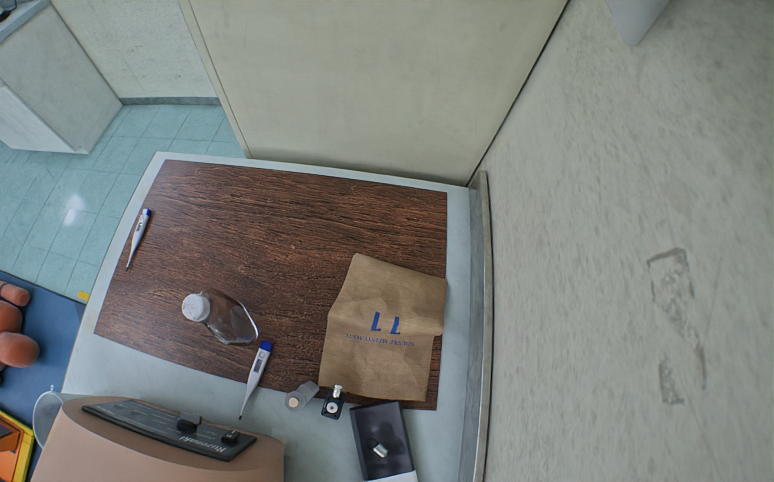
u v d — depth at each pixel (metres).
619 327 0.170
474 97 0.406
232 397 0.363
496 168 0.463
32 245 1.167
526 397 0.266
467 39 0.323
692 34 0.115
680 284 0.126
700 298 0.112
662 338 0.131
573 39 0.251
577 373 0.202
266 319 0.417
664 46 0.139
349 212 0.507
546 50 0.309
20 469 0.642
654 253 0.150
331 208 0.507
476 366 0.377
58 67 1.091
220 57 0.374
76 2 0.947
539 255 0.302
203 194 0.500
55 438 0.178
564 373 0.218
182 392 0.355
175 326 0.394
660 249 0.145
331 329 0.412
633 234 0.171
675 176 0.137
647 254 0.156
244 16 0.314
